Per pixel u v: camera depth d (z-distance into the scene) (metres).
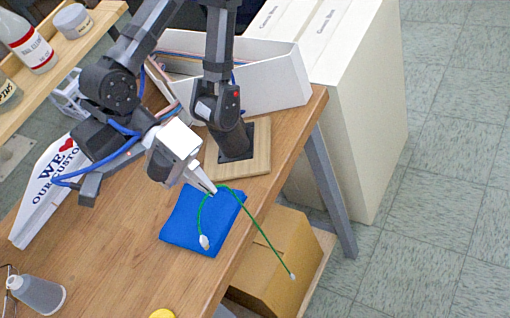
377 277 1.583
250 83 0.912
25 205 0.986
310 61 1.178
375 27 1.243
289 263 1.246
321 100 0.968
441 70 2.064
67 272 0.892
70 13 0.983
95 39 0.987
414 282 1.532
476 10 2.226
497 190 1.636
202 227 0.839
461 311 1.433
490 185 1.656
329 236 1.520
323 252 1.491
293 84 0.913
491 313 1.402
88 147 0.627
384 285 1.558
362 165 1.434
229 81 0.822
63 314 0.834
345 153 1.345
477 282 1.469
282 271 1.216
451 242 1.575
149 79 1.205
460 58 2.071
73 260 0.905
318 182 1.242
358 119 1.297
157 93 1.156
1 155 2.667
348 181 1.486
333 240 1.506
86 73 0.626
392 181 1.795
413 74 2.103
